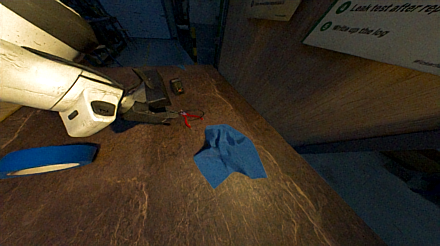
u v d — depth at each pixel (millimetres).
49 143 283
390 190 947
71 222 187
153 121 228
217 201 225
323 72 279
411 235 743
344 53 236
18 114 342
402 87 185
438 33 141
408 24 157
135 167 259
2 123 314
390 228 760
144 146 300
